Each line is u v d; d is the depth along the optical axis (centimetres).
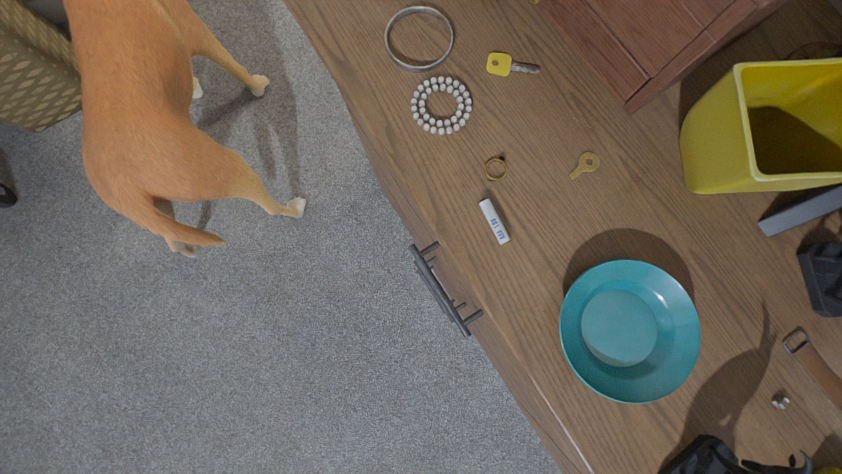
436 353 110.2
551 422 49.6
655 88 29.4
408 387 108.8
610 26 29.5
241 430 107.0
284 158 118.8
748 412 30.3
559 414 30.2
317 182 117.6
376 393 108.6
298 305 112.2
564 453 57.8
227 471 105.5
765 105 30.0
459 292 64.8
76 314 111.6
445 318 111.7
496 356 71.1
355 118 56.7
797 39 35.1
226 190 83.8
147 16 73.7
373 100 34.1
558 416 30.2
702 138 28.7
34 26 105.5
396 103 34.0
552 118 33.9
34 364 109.5
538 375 30.6
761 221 32.3
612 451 29.8
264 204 97.3
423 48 34.8
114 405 107.9
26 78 103.0
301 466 105.7
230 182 84.4
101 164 65.9
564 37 34.4
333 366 109.6
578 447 29.9
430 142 33.5
